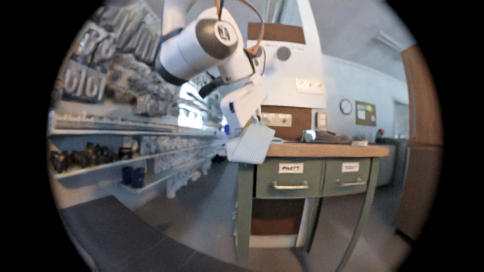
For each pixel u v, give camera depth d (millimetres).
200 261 100
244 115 314
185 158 2201
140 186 1025
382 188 1721
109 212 134
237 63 265
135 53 959
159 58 211
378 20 806
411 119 619
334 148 345
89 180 662
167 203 1503
